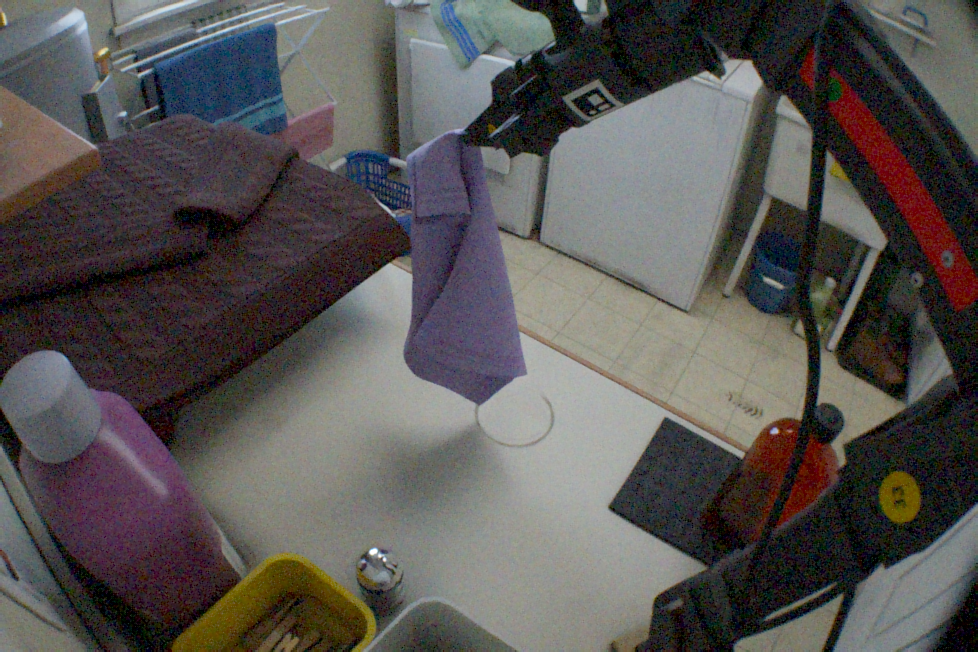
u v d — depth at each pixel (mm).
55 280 651
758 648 1069
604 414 645
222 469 606
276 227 736
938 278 140
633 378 1819
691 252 1878
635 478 571
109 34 1496
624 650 423
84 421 339
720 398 1723
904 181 149
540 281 2204
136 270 668
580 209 2130
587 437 623
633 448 606
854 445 177
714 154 1626
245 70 1521
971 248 121
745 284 2150
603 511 550
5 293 634
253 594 444
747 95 1435
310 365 721
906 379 1634
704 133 1614
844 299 2049
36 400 313
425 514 562
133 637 426
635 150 1831
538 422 643
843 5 148
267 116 1663
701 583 321
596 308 2079
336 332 764
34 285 645
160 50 1497
